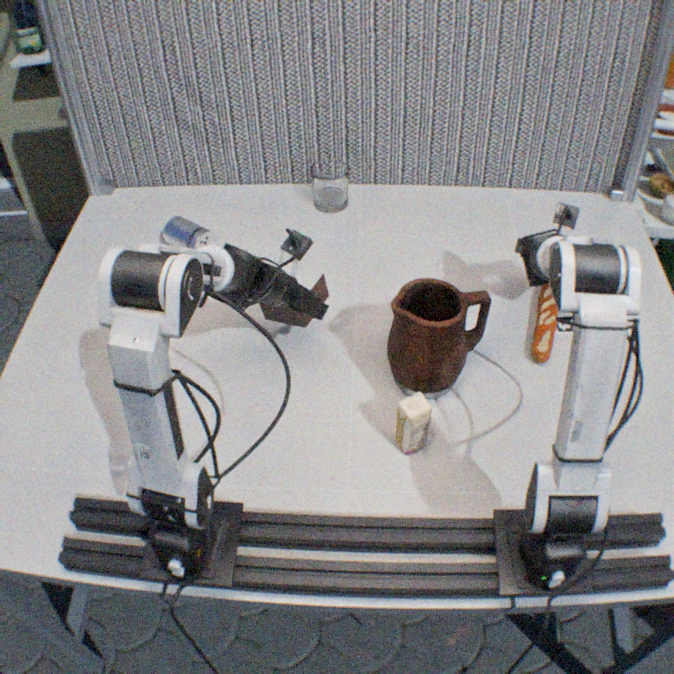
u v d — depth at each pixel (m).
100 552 0.876
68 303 1.279
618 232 1.360
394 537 0.875
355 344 1.172
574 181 1.443
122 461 1.022
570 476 0.713
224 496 0.975
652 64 1.192
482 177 1.462
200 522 0.768
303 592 0.852
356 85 1.318
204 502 0.759
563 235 1.013
